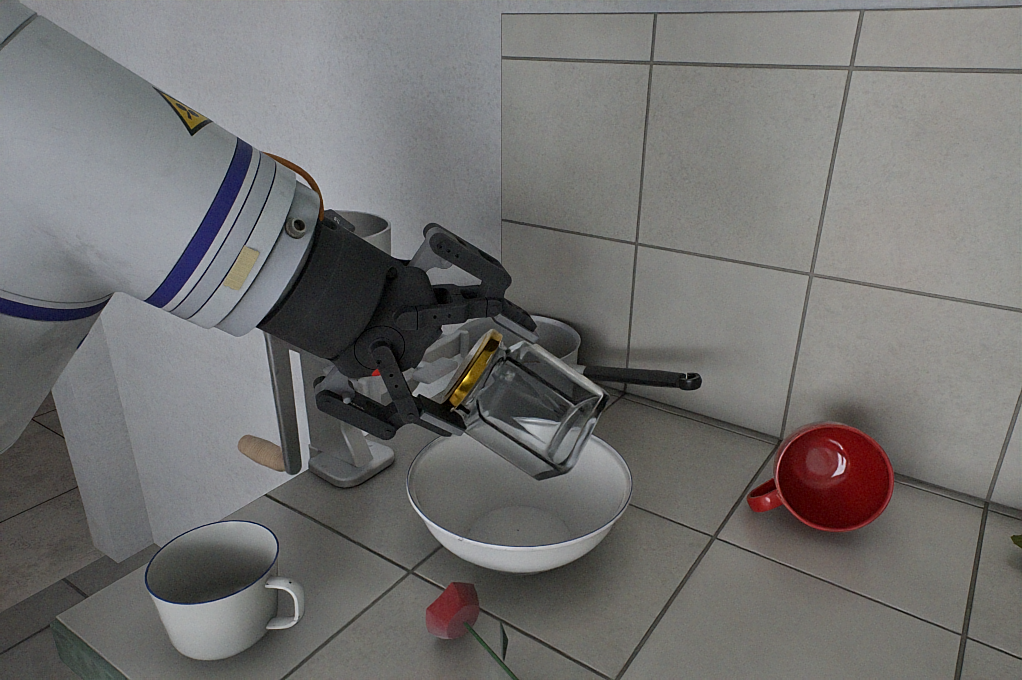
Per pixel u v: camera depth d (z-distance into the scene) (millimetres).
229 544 589
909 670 546
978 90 632
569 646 561
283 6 1082
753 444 833
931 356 721
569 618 587
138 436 1876
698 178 795
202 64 1234
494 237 997
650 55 782
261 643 563
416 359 464
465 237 1027
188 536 572
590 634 572
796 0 696
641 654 555
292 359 1372
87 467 1871
